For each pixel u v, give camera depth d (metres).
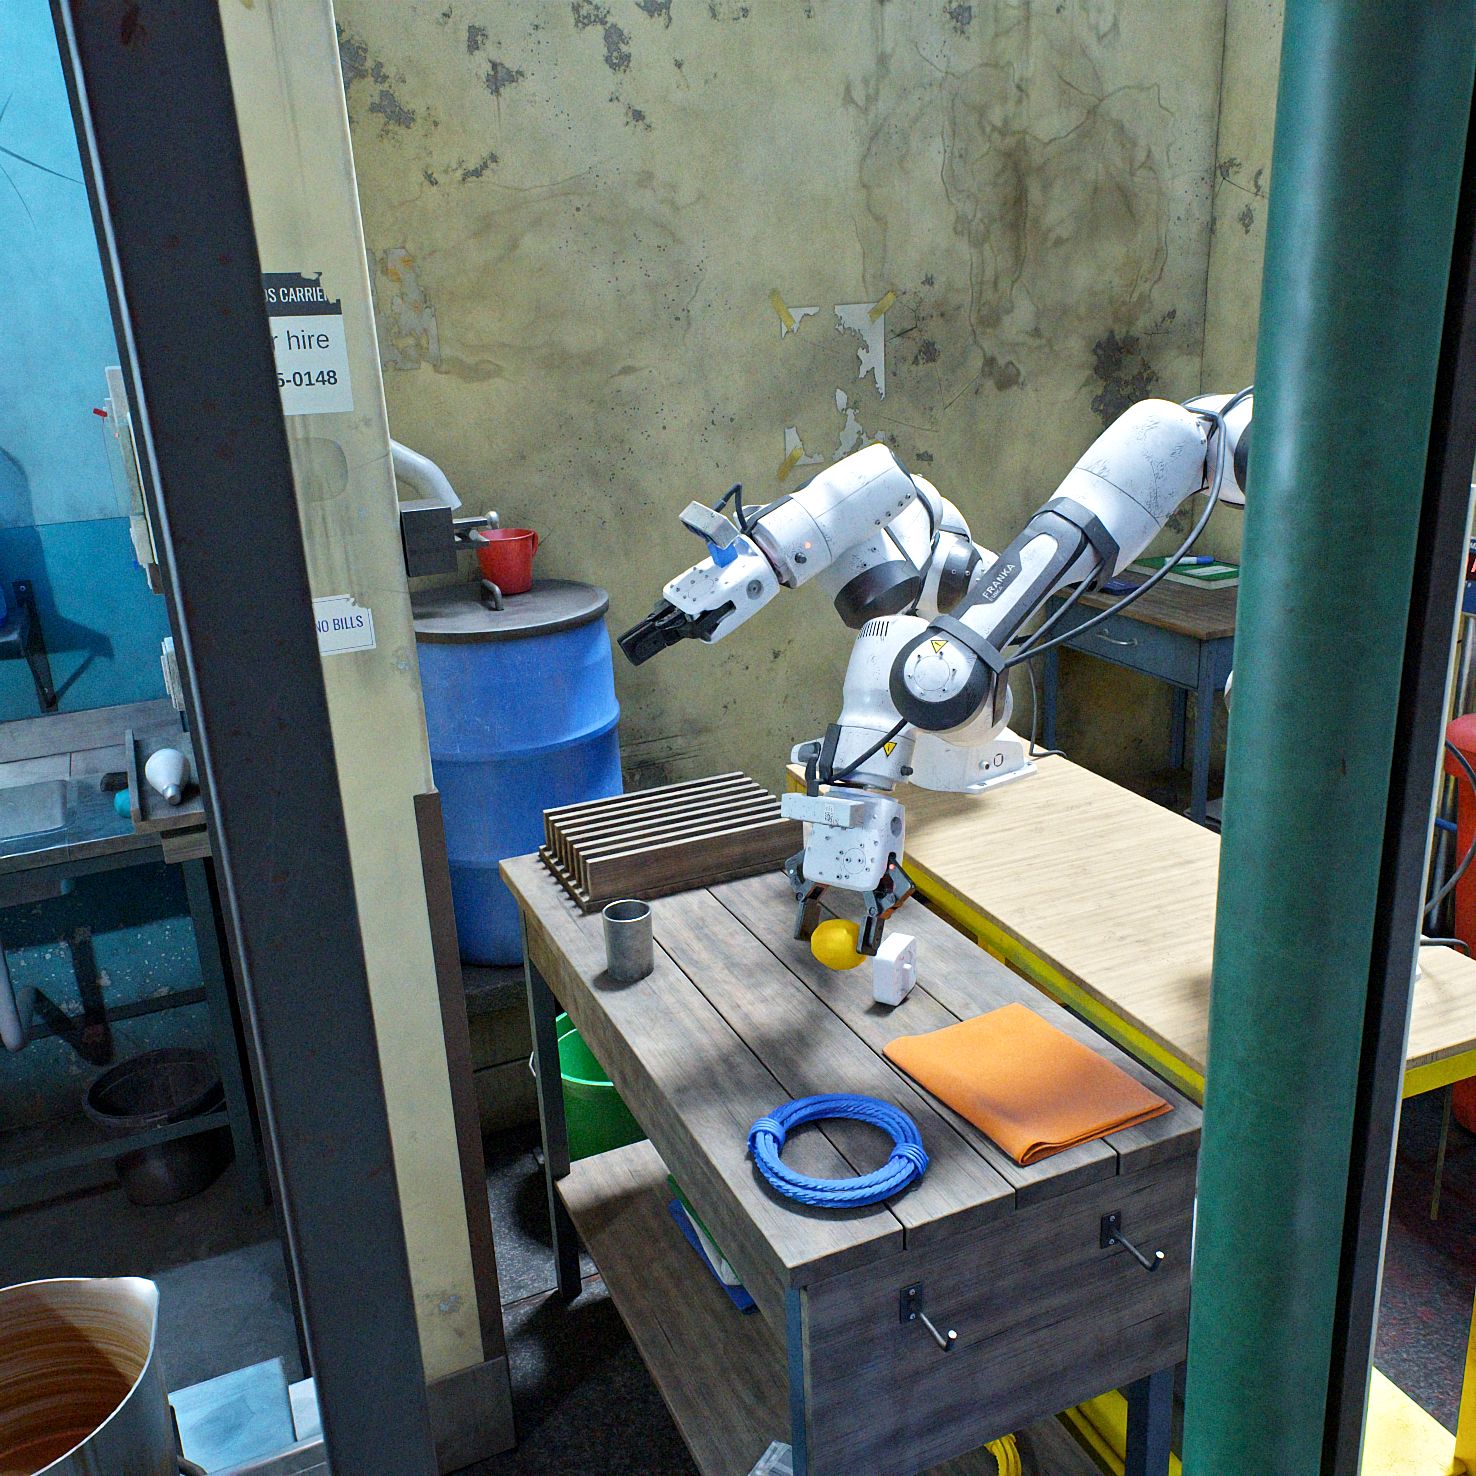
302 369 1.547
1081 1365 1.456
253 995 0.297
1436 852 3.122
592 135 2.866
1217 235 3.531
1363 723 0.413
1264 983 0.446
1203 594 3.416
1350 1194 0.485
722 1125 1.462
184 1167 2.652
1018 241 3.337
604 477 3.075
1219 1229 0.485
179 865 2.930
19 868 2.282
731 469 3.195
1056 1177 1.363
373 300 2.779
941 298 3.295
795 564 1.453
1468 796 2.477
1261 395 0.403
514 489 3.000
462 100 2.747
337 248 1.529
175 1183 2.654
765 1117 1.472
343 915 0.300
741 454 3.195
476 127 2.771
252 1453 0.899
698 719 3.338
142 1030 2.995
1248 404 1.403
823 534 1.455
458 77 2.733
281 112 1.472
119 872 2.884
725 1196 1.383
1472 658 2.959
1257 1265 0.477
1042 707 3.758
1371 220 0.368
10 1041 2.565
